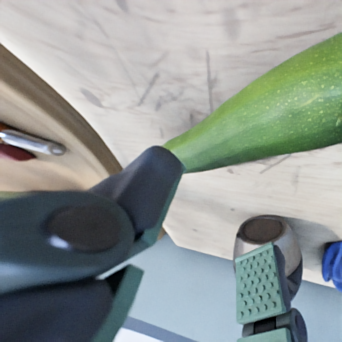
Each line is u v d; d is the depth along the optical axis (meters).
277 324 0.082
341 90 0.084
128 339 0.344
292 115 0.097
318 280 0.367
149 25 0.135
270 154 0.129
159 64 0.148
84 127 0.255
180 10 0.124
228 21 0.119
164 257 0.439
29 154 0.300
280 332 0.075
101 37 0.152
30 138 0.256
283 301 0.083
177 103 0.169
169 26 0.131
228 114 0.122
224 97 0.154
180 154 0.165
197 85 0.152
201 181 0.241
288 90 0.094
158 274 0.415
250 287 0.095
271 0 0.110
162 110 0.179
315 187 0.197
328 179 0.186
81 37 0.158
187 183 0.253
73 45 0.164
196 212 0.303
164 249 0.451
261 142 0.118
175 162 0.062
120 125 0.208
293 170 0.189
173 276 0.411
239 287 0.098
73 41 0.162
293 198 0.218
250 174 0.209
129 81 0.166
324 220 0.232
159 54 0.143
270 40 0.119
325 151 0.165
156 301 0.381
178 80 0.153
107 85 0.176
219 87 0.149
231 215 0.281
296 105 0.094
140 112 0.187
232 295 0.385
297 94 0.092
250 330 0.087
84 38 0.157
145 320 0.360
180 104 0.169
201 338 0.340
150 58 0.148
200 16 0.122
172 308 0.372
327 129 0.096
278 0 0.109
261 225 0.235
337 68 0.082
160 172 0.056
